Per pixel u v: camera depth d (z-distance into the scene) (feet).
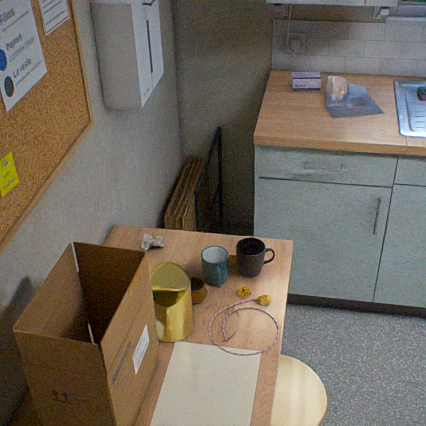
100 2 5.702
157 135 8.515
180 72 9.265
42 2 4.705
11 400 4.846
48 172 5.077
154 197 8.638
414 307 8.885
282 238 8.295
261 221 8.191
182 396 4.988
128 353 4.425
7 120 4.342
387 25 8.286
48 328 4.489
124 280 4.823
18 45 4.390
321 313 9.083
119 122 6.866
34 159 4.807
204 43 8.929
